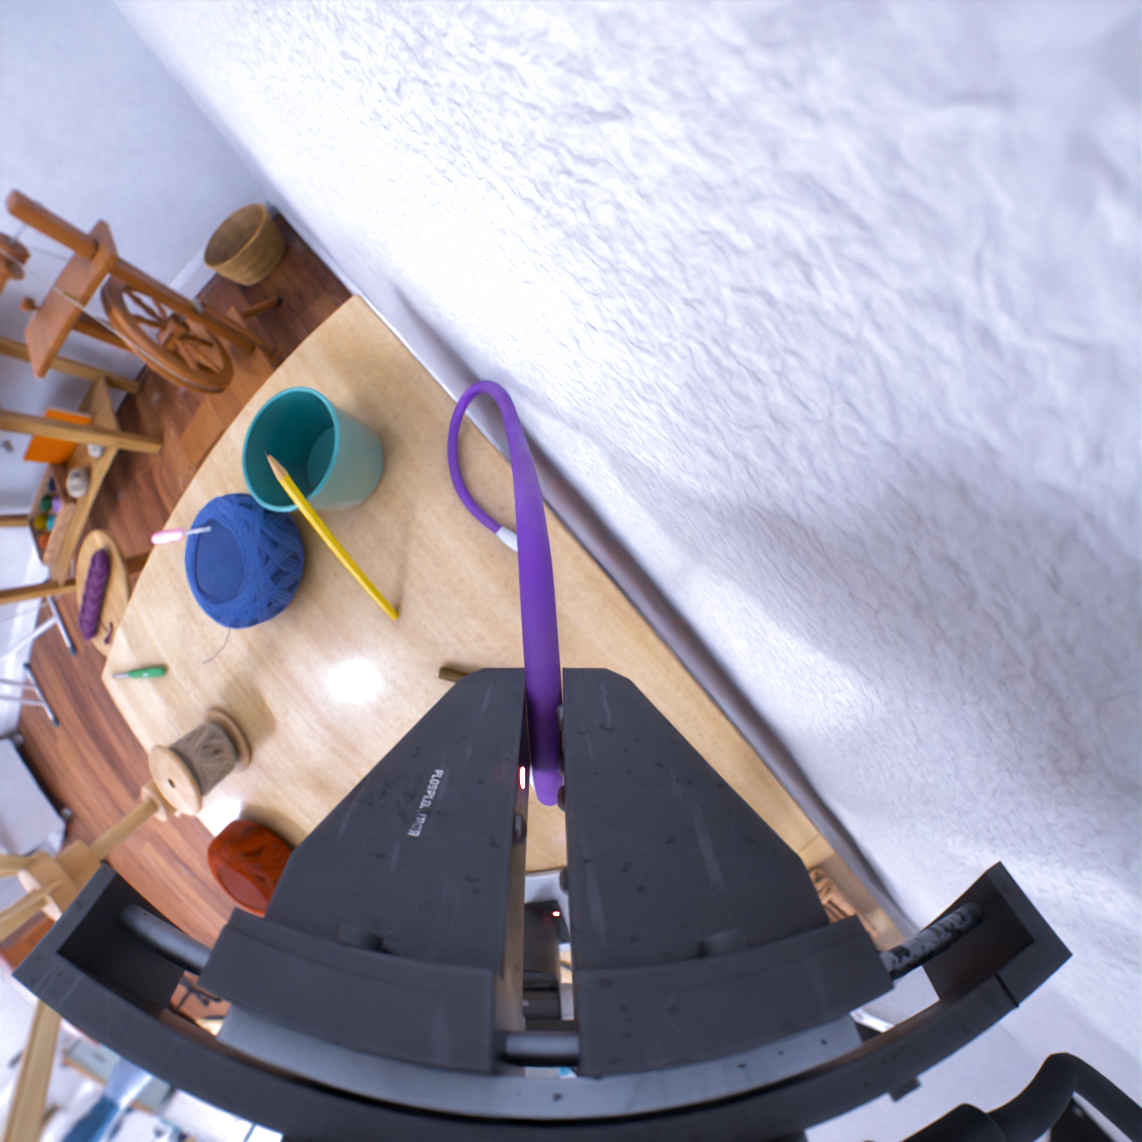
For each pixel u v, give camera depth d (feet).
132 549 3.028
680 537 0.620
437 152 0.219
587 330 0.336
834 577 0.288
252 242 2.298
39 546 2.019
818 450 0.205
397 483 1.019
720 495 0.378
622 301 0.253
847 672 0.383
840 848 2.962
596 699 0.287
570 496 1.478
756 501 0.322
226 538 0.770
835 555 0.266
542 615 0.302
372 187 0.393
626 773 0.221
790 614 0.432
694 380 0.265
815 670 0.480
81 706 3.042
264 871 0.877
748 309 0.167
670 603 1.298
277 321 3.001
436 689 1.082
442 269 0.516
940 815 0.333
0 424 0.900
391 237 0.569
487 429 2.588
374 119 0.208
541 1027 0.645
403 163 0.271
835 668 0.410
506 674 0.313
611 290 0.251
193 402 2.971
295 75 0.176
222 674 1.015
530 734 0.306
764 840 0.170
